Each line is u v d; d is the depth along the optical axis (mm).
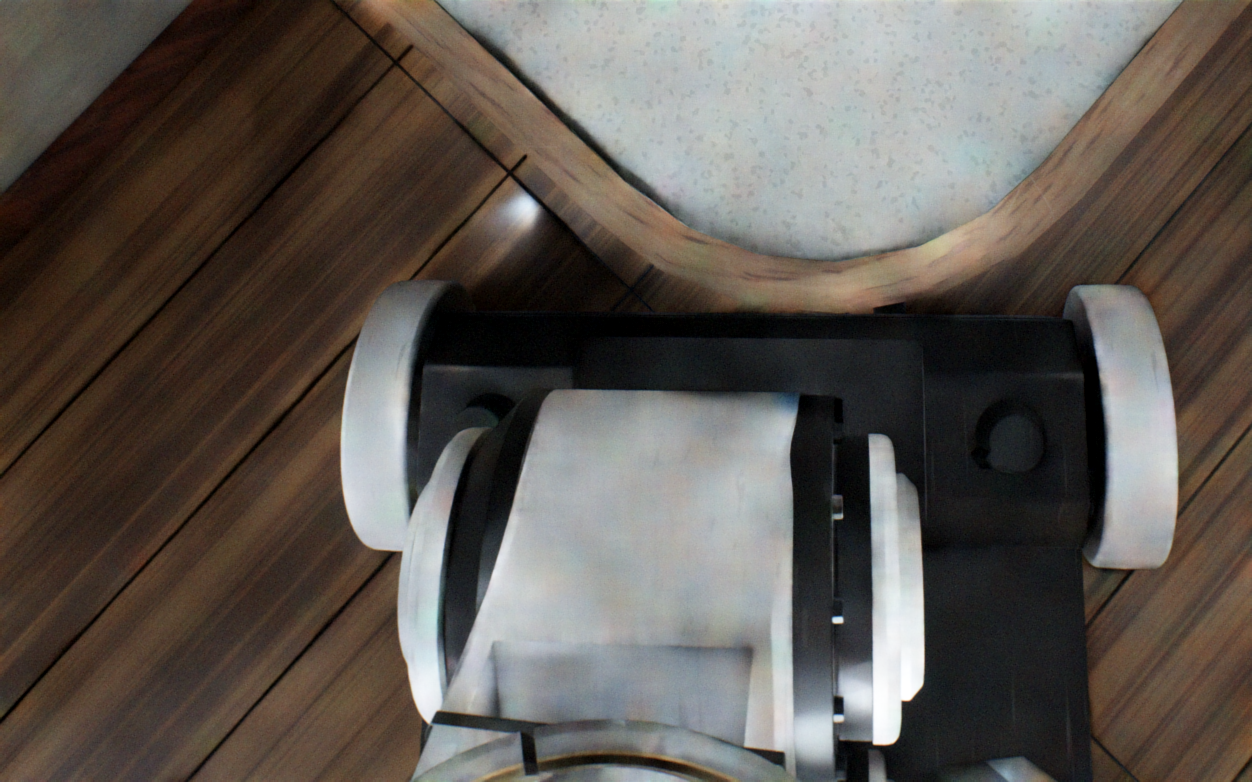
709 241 358
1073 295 966
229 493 1083
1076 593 856
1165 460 843
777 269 354
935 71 371
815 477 465
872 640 451
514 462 477
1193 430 1031
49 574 1080
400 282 993
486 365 882
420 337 923
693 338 893
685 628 405
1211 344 1044
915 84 371
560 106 378
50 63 1017
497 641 403
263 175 1143
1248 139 1079
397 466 886
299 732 1036
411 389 901
